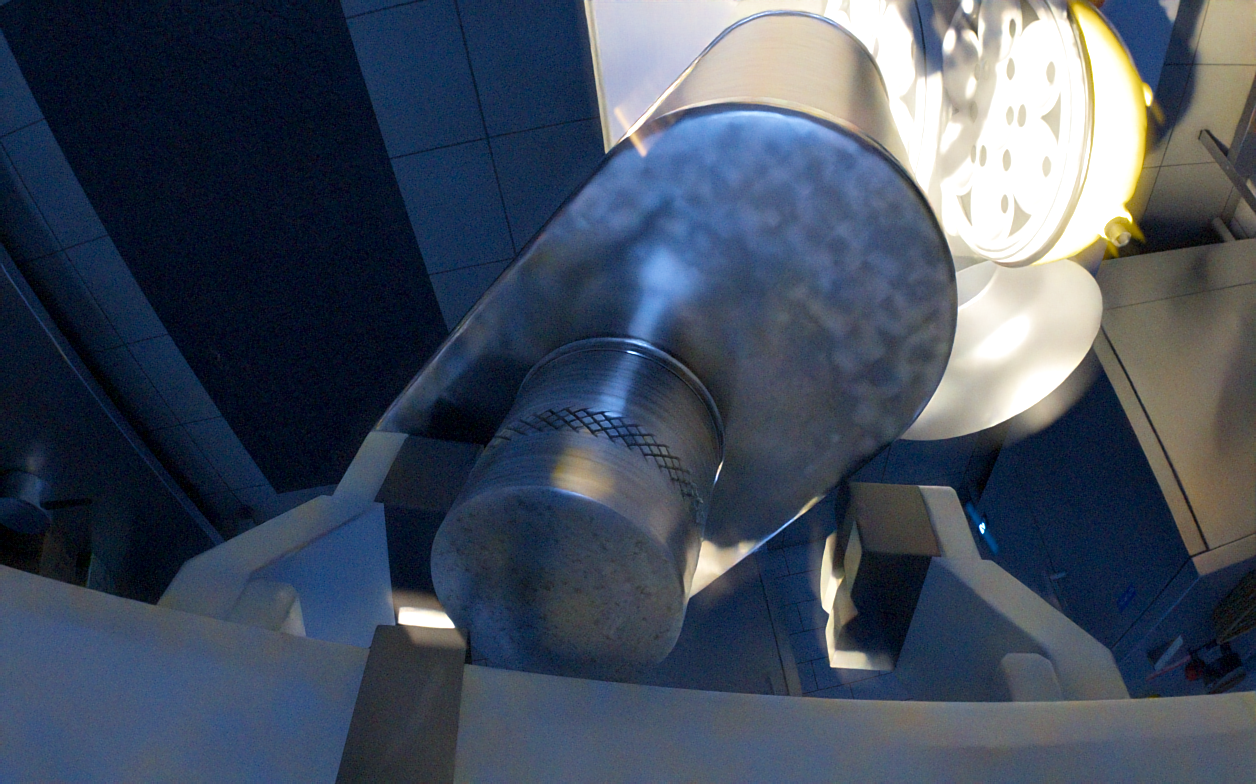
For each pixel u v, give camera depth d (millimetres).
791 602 2886
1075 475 1943
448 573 90
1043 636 85
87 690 59
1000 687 81
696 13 481
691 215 99
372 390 2069
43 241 1550
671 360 107
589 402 95
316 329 1882
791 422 108
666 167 97
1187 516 1520
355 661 68
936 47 366
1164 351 1746
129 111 1378
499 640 93
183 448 2131
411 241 1750
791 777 60
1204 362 1717
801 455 110
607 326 107
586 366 103
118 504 1901
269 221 1640
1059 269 639
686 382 106
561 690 68
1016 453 2384
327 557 95
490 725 63
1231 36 1558
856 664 108
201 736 58
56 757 53
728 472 113
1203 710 65
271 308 1815
